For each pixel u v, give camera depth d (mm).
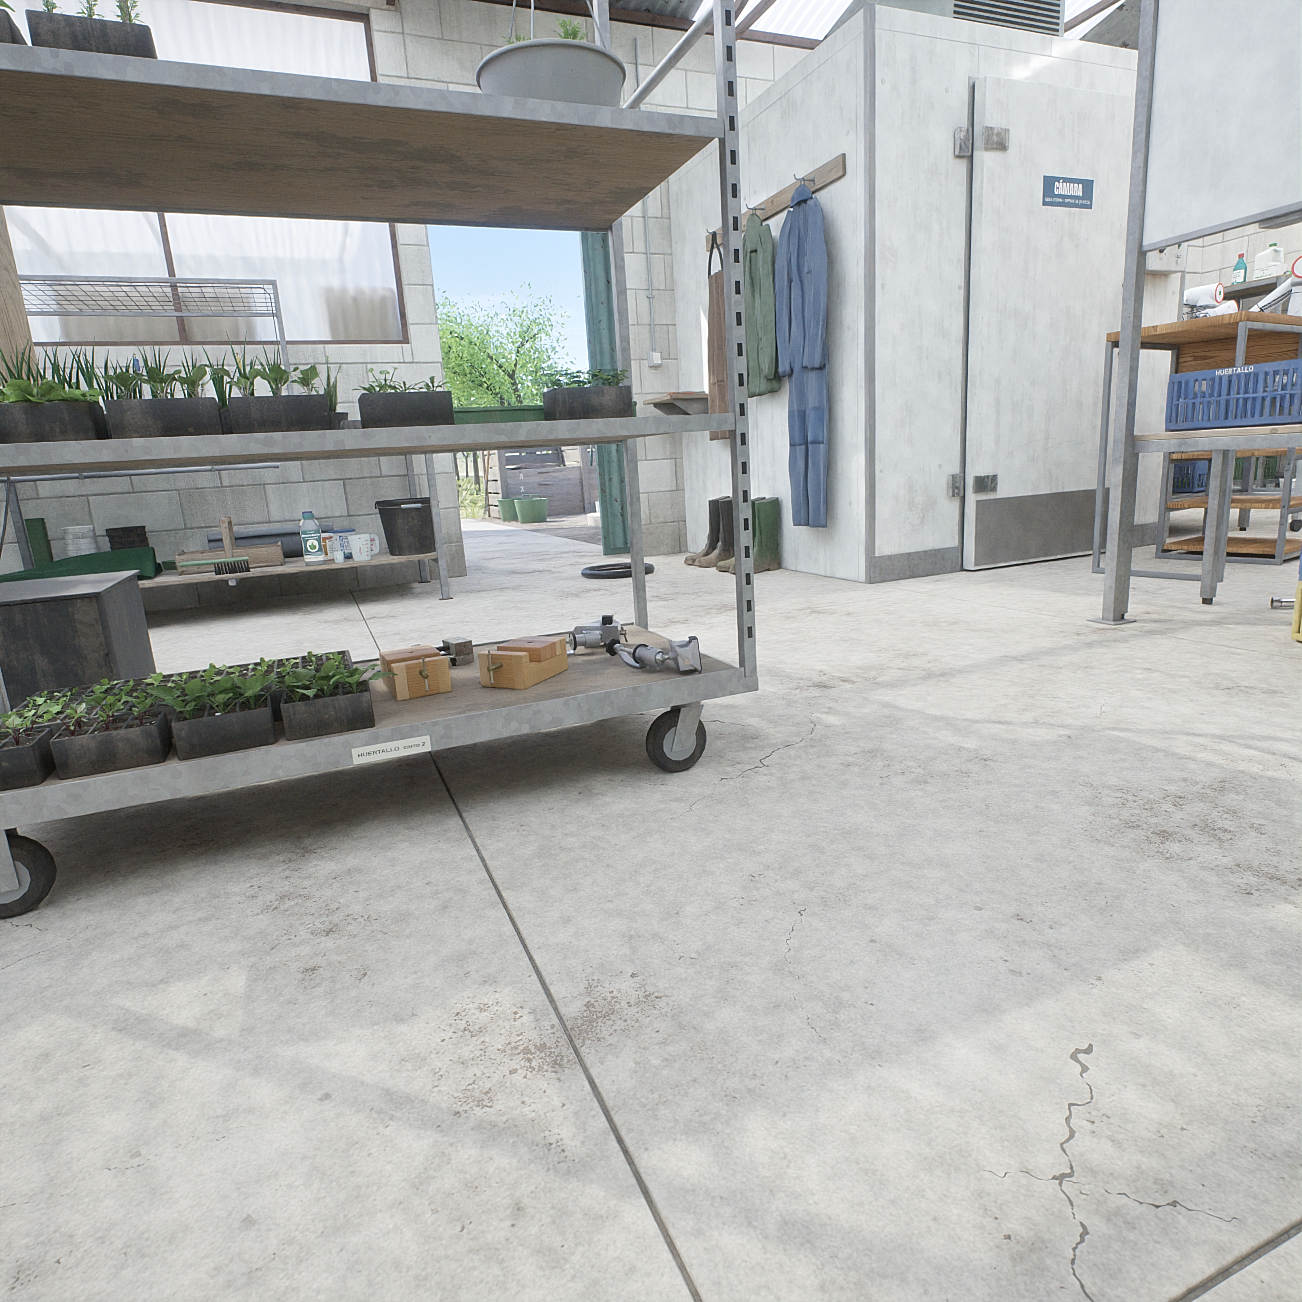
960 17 3594
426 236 4436
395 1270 632
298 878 1270
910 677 2152
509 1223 666
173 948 1098
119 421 1123
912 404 3577
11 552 3983
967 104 3405
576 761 1697
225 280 3411
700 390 4884
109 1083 853
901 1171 690
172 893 1248
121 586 2125
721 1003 917
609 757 1707
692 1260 625
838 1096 775
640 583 2011
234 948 1089
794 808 1406
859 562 3711
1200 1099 744
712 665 1596
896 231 3387
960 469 3741
